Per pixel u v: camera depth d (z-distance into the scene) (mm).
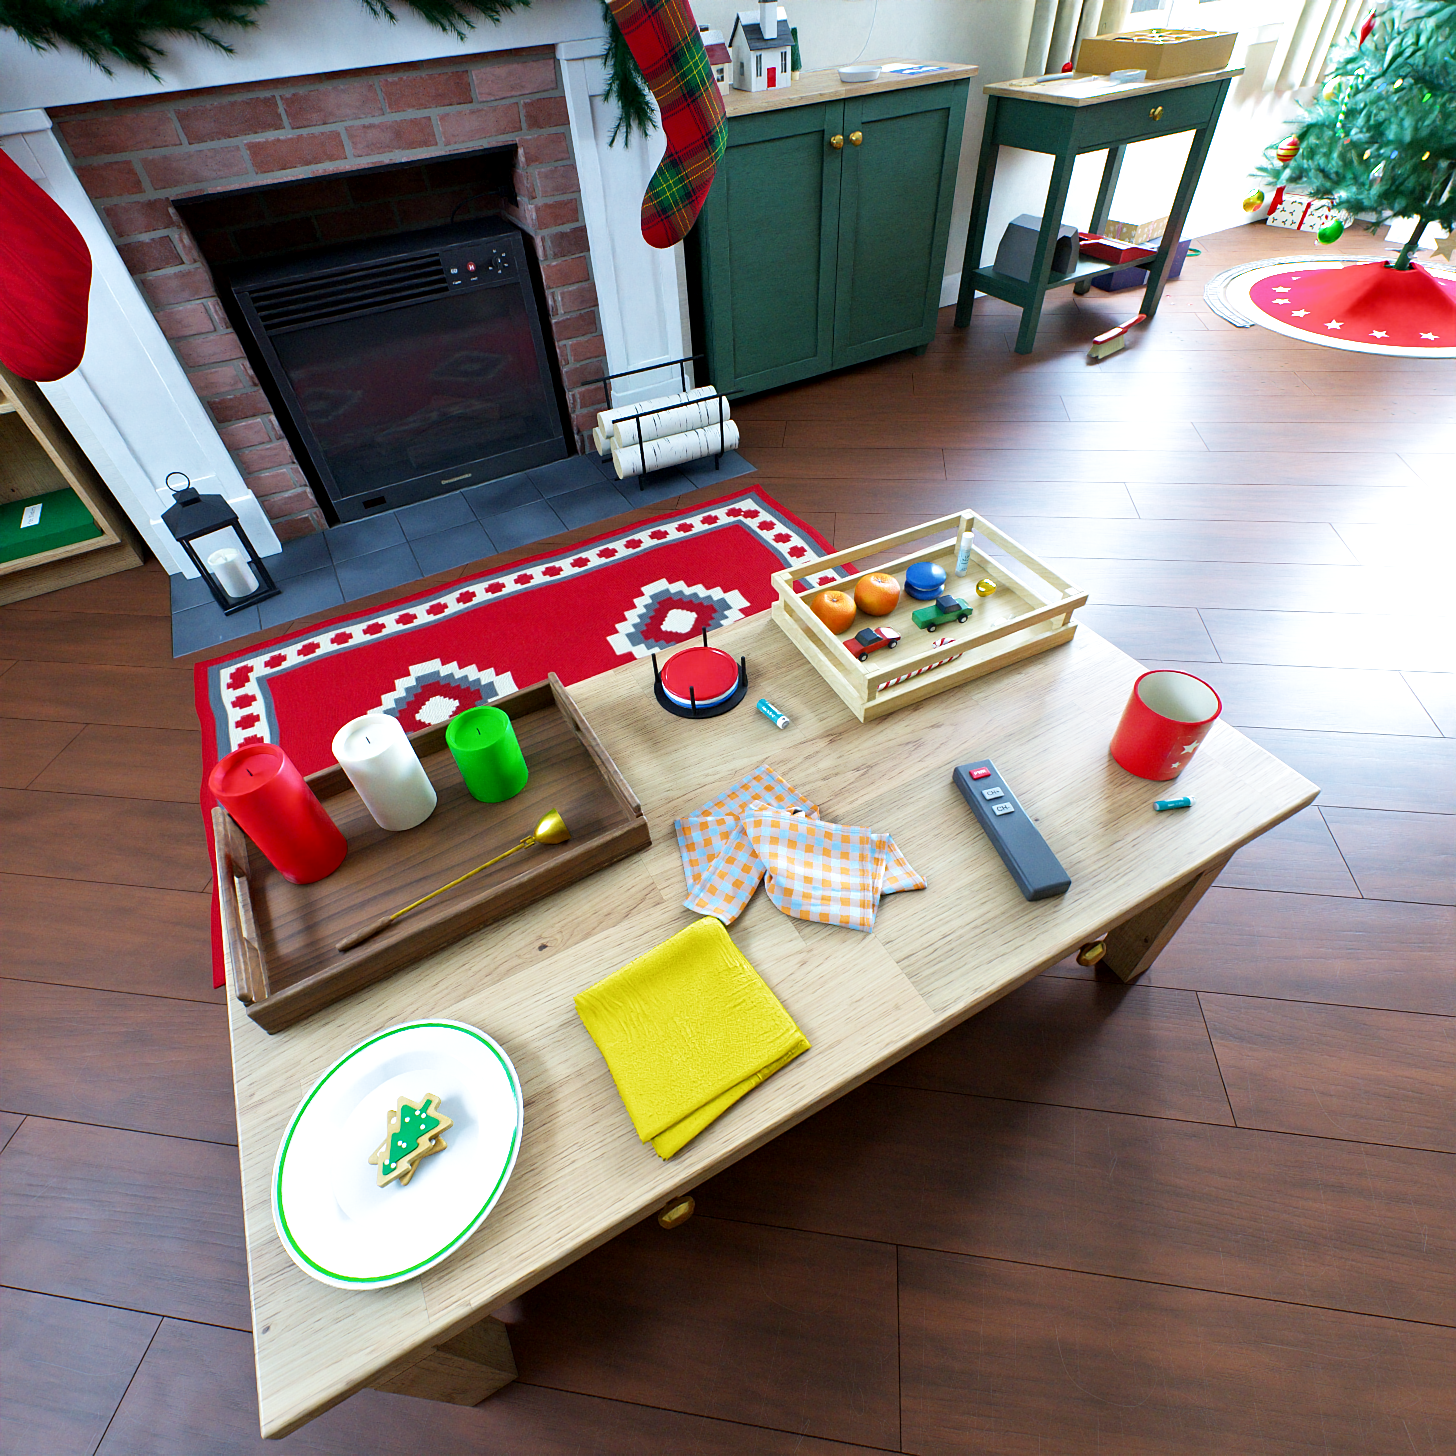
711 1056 664
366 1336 552
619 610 1834
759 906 775
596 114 1843
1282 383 2454
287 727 1614
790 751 918
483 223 2018
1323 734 1441
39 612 1975
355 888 810
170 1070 1130
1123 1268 900
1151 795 842
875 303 2533
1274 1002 1103
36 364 1445
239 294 1759
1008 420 2390
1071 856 794
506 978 738
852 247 2363
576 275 2066
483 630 1804
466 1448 826
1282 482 2052
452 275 1934
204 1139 1060
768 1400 838
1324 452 2146
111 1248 976
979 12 2482
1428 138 2286
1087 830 815
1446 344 2570
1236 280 3098
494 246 1938
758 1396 841
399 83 1662
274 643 1817
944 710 949
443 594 1910
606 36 1754
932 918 755
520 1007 717
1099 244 2774
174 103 1525
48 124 1435
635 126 1896
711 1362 863
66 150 1496
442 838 848
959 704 955
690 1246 940
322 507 2263
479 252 1931
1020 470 2176
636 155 1936
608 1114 647
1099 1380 833
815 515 2076
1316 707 1489
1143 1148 984
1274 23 2994
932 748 907
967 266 2794
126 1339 909
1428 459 2088
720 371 2412
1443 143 2226
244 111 1577
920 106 2195
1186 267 3256
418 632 1822
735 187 2102
